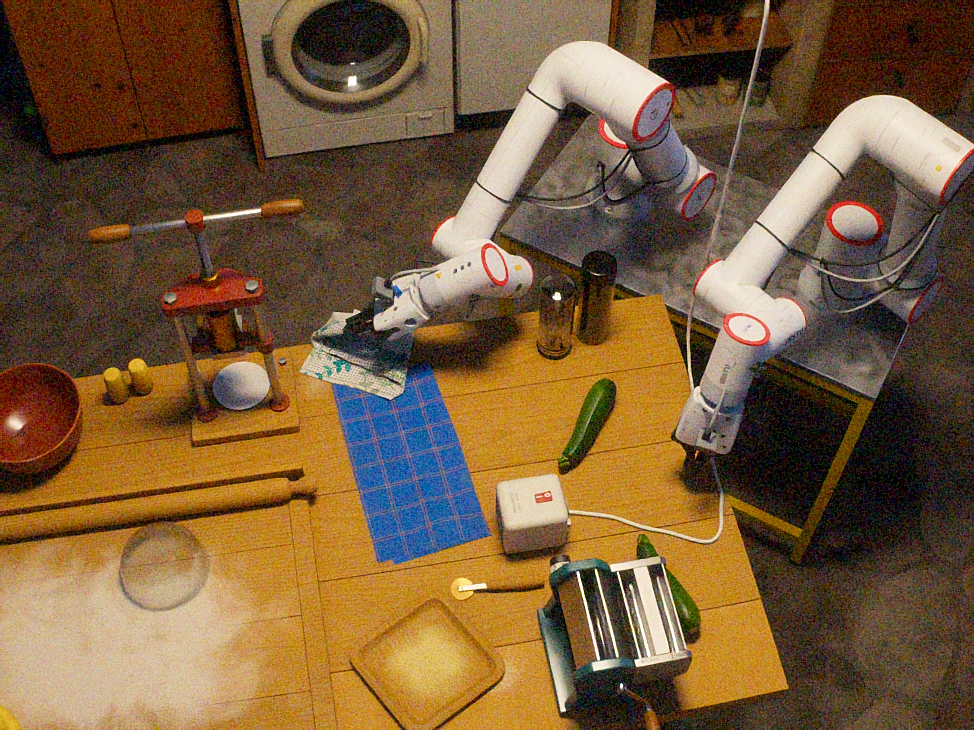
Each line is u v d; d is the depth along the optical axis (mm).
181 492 2124
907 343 3399
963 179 1981
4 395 2245
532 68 3611
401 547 2131
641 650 1908
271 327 3418
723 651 2020
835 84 3741
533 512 2060
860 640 2874
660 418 2292
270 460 2234
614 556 2125
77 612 2025
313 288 3500
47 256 3572
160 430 2269
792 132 3894
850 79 3733
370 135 3792
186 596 2048
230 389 2290
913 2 3507
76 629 2007
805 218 2043
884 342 2466
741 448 3195
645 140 2133
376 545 2134
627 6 3514
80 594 2045
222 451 2244
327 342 2381
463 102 3672
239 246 3595
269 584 2064
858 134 2009
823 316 2504
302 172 3769
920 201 2013
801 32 3567
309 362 2358
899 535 3042
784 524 2913
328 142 3783
